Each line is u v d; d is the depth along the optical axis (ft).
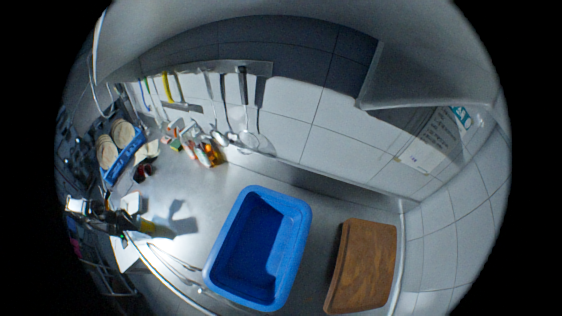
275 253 1.330
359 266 1.129
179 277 0.796
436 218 0.901
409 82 0.301
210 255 0.899
